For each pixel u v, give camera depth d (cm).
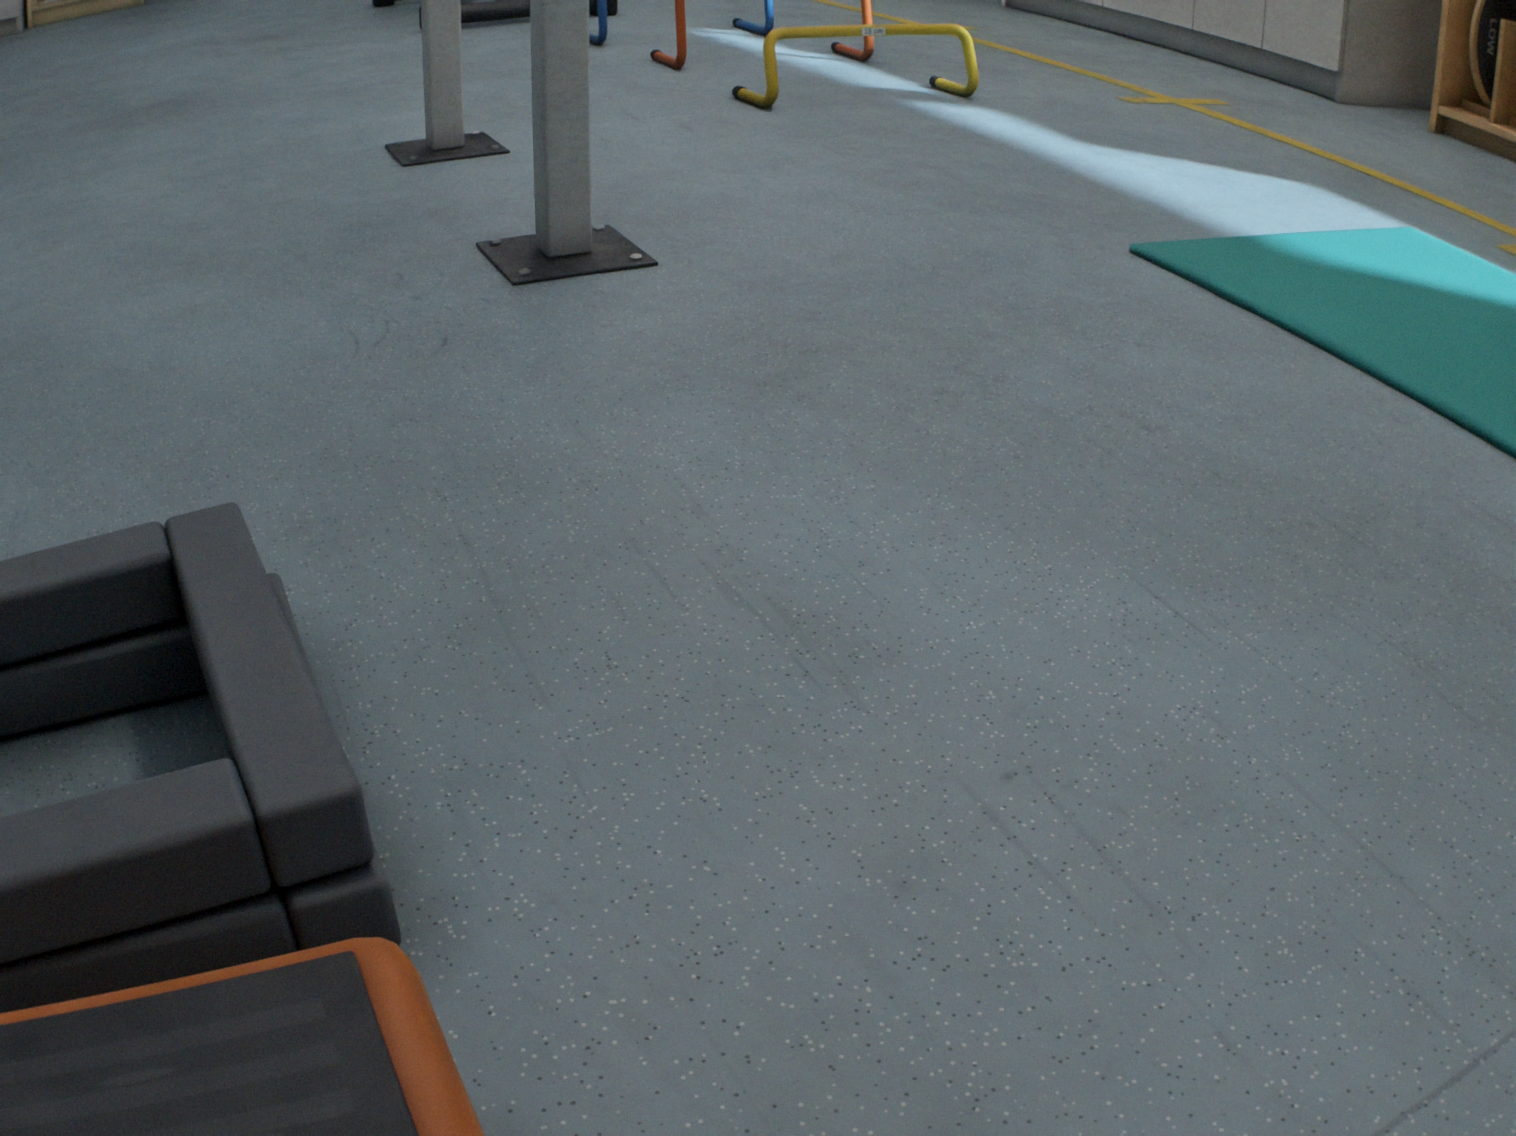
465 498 98.5
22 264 156.4
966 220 167.3
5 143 237.6
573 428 109.4
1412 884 62.7
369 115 229.1
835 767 72.3
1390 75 293.0
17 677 69.0
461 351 124.3
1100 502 99.9
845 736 74.7
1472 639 83.4
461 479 101.2
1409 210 194.6
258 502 97.6
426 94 195.3
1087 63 301.4
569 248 147.9
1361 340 132.7
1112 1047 54.7
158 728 72.9
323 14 390.3
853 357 124.1
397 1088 35.2
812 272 146.1
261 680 60.9
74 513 95.7
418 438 107.5
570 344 125.9
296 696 59.9
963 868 65.3
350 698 76.5
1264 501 100.8
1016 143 211.3
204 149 211.4
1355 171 217.2
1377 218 186.9
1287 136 240.0
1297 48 294.8
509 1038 55.0
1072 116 236.6
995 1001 57.4
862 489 100.8
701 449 106.3
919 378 120.0
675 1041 55.3
